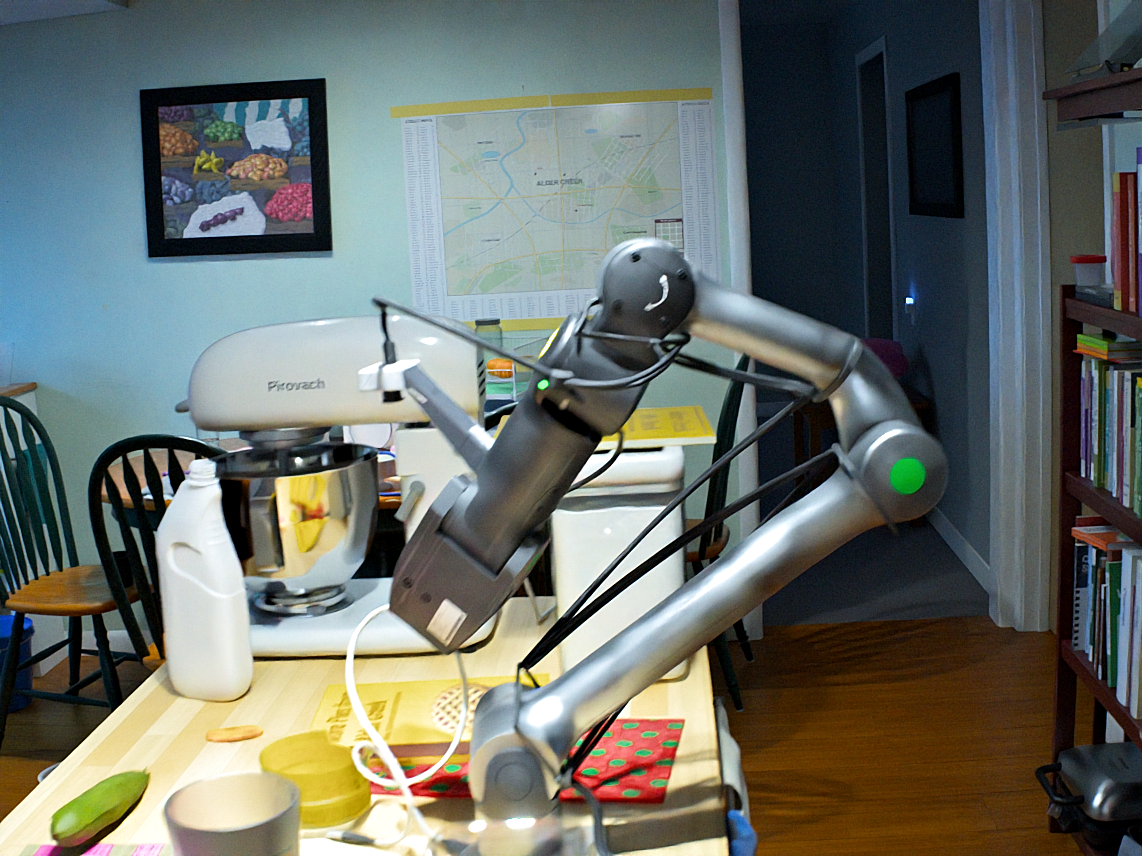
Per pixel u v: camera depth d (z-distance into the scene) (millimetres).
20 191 4276
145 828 1115
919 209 5491
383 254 4228
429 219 4199
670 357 923
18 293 4332
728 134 4076
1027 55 3919
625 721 1299
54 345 4352
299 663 1532
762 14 7694
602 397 929
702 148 4105
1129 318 2289
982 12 4047
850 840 2927
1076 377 2702
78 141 4235
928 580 4844
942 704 3669
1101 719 2821
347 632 1529
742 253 4133
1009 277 4085
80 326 4335
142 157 4230
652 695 1374
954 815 3000
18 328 4352
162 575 1410
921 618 4424
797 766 3342
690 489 1092
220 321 4299
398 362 1048
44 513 3831
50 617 4400
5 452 3732
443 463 1552
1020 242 4018
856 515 947
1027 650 4037
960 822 2963
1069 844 2805
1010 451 4173
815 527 956
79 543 4460
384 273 4237
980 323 4640
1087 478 2656
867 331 7198
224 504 1529
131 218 4265
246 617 1418
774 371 8517
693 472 4272
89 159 4242
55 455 3910
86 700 3550
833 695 3802
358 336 1528
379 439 3804
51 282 4318
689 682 1405
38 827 1119
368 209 4208
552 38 4082
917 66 5459
